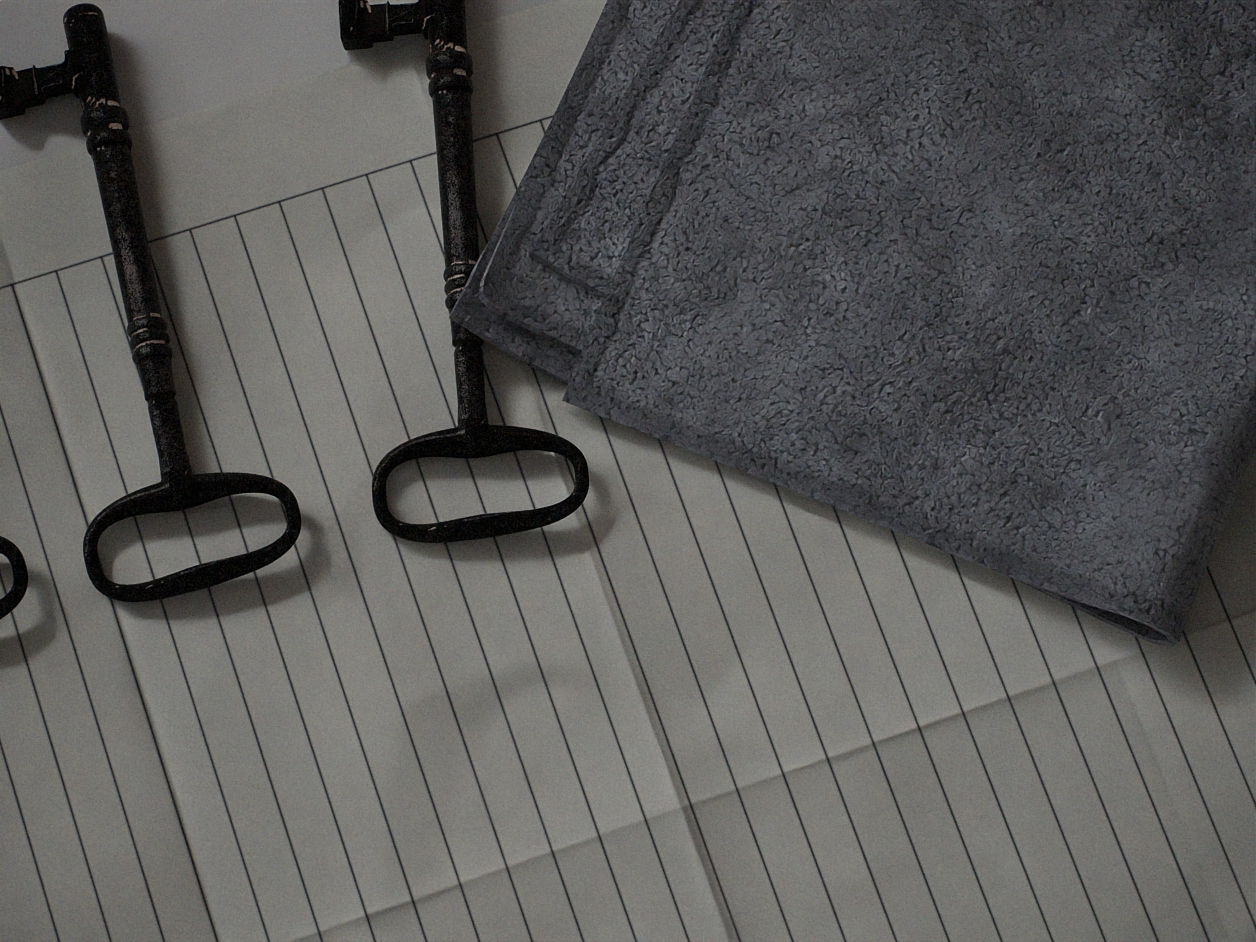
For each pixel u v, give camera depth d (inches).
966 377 23.16
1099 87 23.88
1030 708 22.74
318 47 24.24
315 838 22.38
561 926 22.21
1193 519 22.68
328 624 22.85
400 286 23.65
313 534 23.05
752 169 23.64
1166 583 22.56
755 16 24.02
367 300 23.61
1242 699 22.78
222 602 22.89
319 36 24.27
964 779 22.57
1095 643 22.89
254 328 23.53
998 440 23.02
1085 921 22.28
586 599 22.93
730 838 22.42
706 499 23.18
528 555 23.03
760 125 23.75
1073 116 23.80
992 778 22.58
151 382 23.15
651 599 22.94
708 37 24.04
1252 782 22.59
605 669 22.78
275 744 22.58
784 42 23.95
